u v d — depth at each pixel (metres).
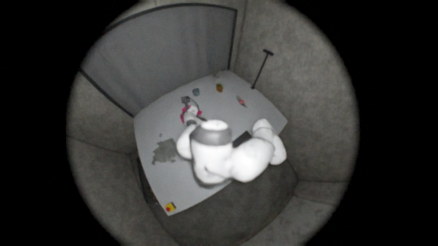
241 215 0.965
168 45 0.504
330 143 0.431
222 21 0.470
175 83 0.951
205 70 1.037
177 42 0.522
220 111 0.861
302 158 0.961
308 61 0.349
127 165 1.132
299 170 1.079
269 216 0.882
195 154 0.201
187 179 0.599
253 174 0.164
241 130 0.777
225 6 0.280
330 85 0.261
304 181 0.957
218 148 0.176
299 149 0.985
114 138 0.825
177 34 0.446
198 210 1.023
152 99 0.903
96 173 0.394
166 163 0.645
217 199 1.118
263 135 0.284
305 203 0.599
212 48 0.781
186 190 0.560
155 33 0.331
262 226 0.800
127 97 0.628
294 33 0.259
